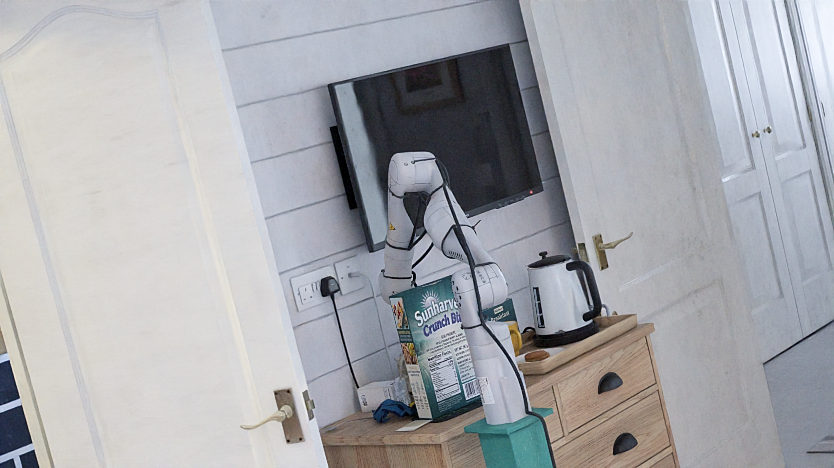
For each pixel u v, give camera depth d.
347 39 3.864
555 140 4.210
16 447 5.121
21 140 2.951
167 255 2.872
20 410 5.149
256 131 3.599
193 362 2.896
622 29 4.508
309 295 3.656
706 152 4.803
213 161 2.795
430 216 3.222
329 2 3.831
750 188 6.650
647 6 4.634
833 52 7.391
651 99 4.587
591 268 3.852
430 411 3.393
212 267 2.845
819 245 7.066
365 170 3.661
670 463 3.922
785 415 5.705
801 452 5.195
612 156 4.384
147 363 2.935
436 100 3.883
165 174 2.840
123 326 2.939
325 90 3.786
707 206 4.767
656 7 4.686
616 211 4.366
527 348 3.948
